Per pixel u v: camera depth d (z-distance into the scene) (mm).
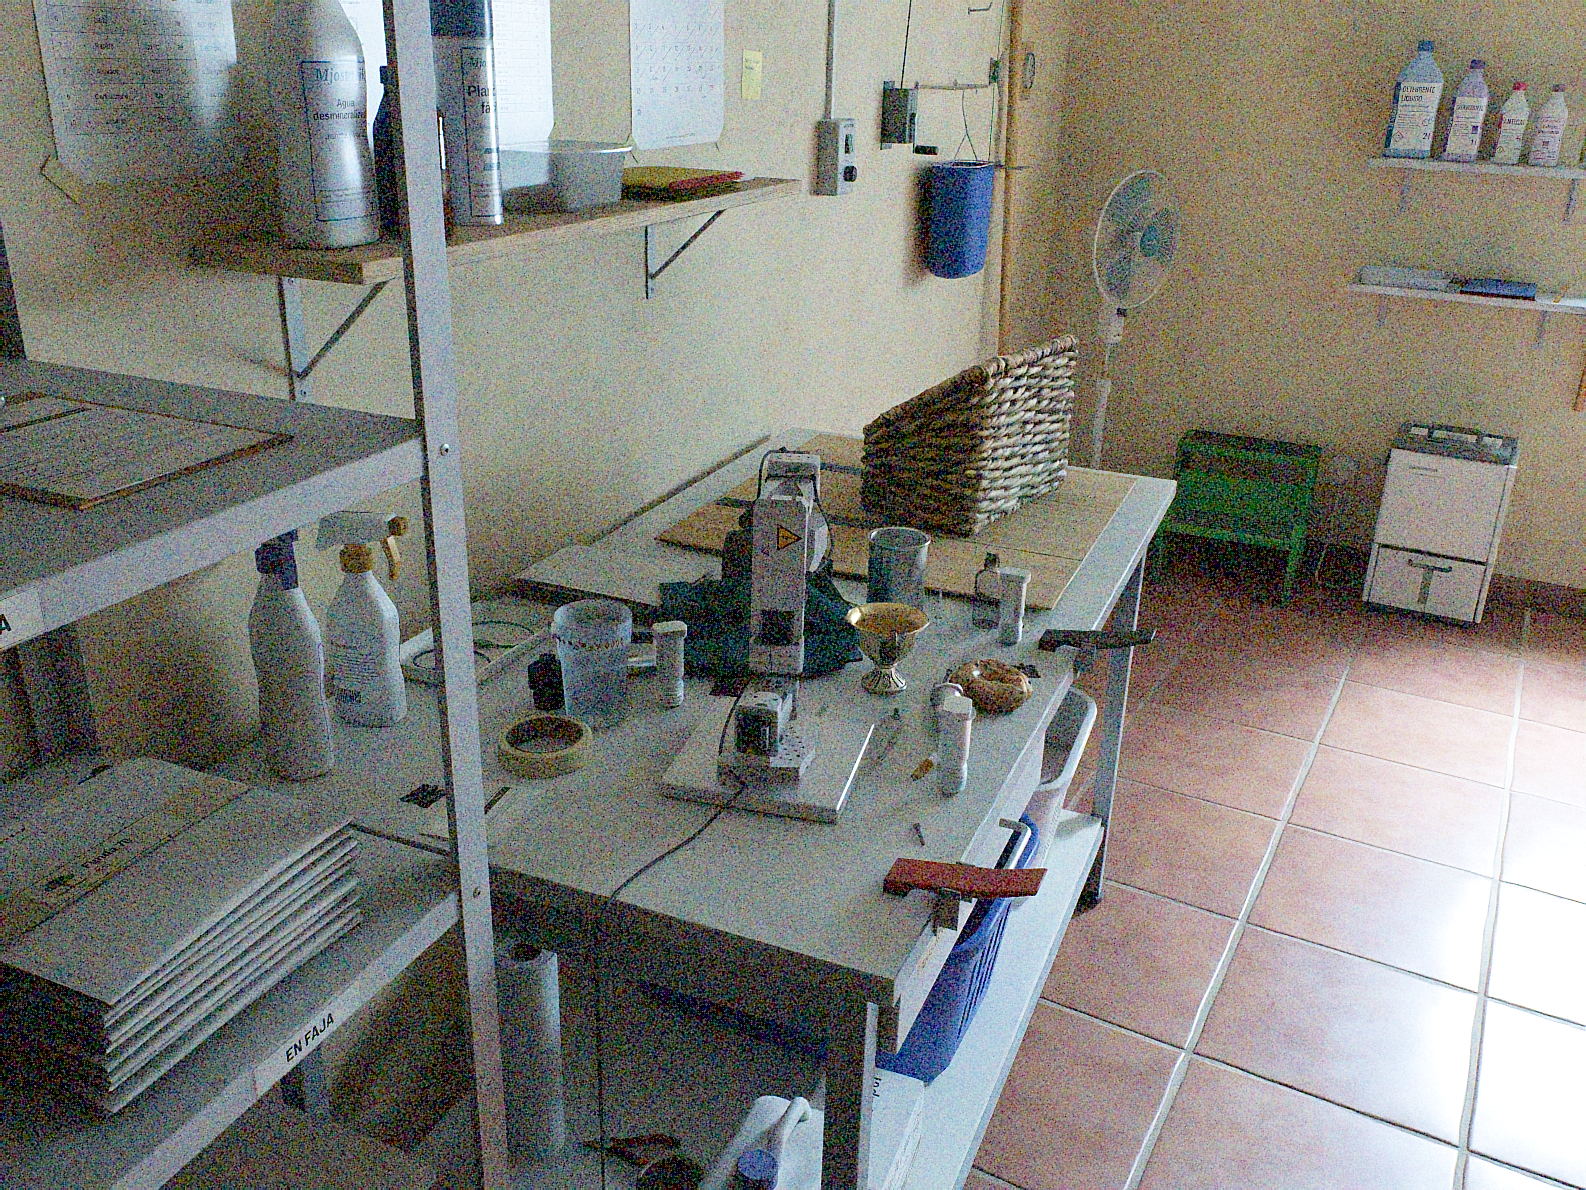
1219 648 3801
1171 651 3772
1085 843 2476
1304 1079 2203
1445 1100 2167
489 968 1092
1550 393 3947
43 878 876
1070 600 1827
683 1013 2011
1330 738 3315
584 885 1180
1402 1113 2138
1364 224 4045
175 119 1219
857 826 1282
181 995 837
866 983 1082
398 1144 1838
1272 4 3980
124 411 920
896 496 2050
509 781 1341
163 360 1254
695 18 2061
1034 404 2078
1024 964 2142
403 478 889
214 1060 855
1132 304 4458
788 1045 1936
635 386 2087
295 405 964
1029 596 1801
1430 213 3951
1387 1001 2392
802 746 1356
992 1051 1954
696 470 2336
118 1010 787
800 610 1338
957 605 1799
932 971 1287
